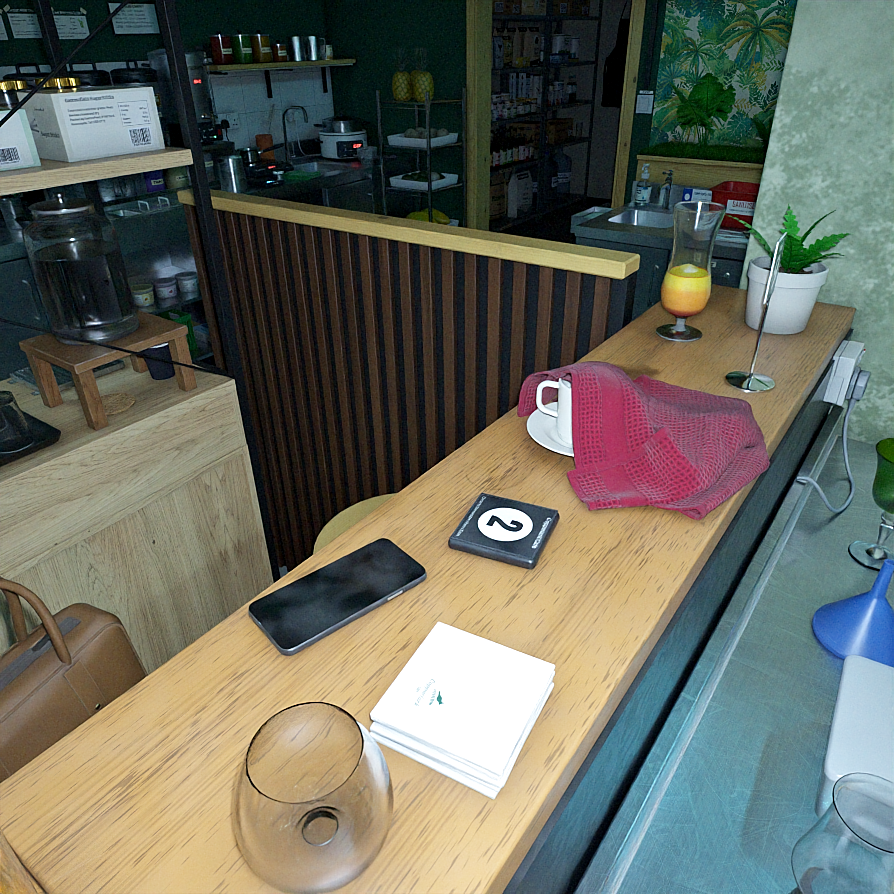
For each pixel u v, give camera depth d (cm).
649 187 334.8
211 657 56.7
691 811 70.7
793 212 124.9
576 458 77.6
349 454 185.2
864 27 108.3
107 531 148.6
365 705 52.4
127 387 160.2
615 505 72.7
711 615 82.8
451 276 140.0
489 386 146.4
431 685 50.4
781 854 66.9
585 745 51.0
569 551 67.5
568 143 671.3
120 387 160.2
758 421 89.3
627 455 77.0
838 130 115.8
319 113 472.9
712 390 97.3
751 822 69.6
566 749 48.9
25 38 322.2
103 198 356.2
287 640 57.0
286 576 65.1
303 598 61.2
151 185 361.0
